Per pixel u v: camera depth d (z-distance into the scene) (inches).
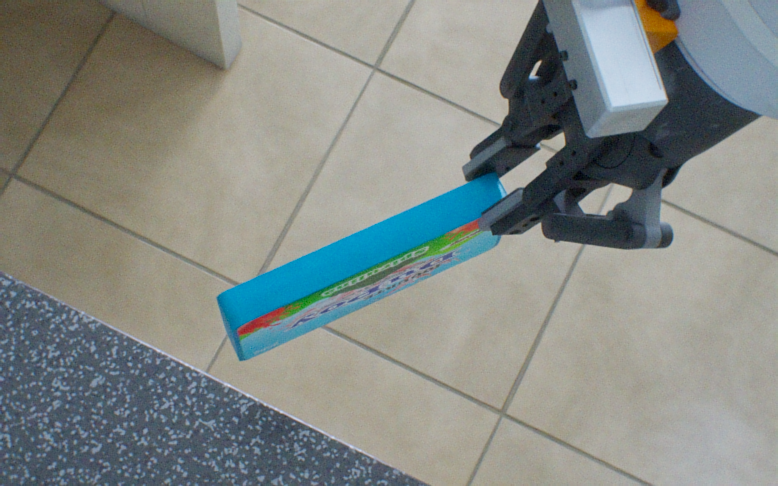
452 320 71.34
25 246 72.03
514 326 71.32
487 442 69.46
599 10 21.92
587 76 21.83
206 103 74.79
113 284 71.50
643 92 21.57
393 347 70.82
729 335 71.44
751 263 72.69
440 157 74.14
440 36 76.37
